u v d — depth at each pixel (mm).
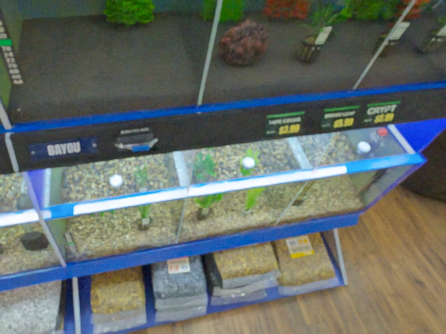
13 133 563
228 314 1209
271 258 1122
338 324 1221
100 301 1046
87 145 597
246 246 1131
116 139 607
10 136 557
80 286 1192
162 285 1056
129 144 606
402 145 957
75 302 1104
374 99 684
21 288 1046
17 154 580
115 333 1110
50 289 1053
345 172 855
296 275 1188
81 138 588
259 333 1179
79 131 577
